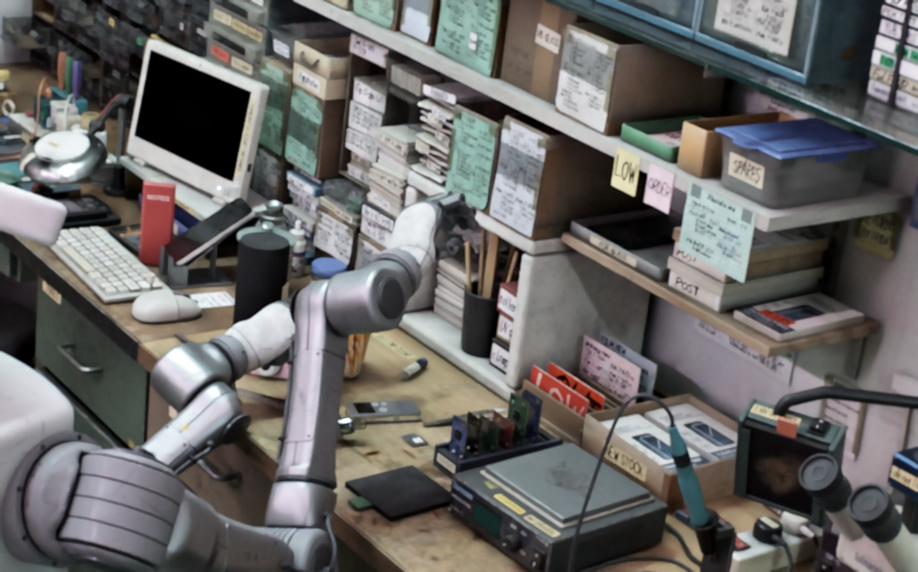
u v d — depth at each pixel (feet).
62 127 11.093
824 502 5.724
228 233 9.551
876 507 5.521
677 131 8.017
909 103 6.818
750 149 7.190
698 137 7.481
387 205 9.384
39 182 10.032
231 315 9.311
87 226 10.170
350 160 9.891
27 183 10.714
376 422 8.370
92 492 5.788
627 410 8.385
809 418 6.991
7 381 6.103
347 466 7.953
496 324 8.929
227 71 9.979
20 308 11.521
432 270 9.389
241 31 10.389
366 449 8.122
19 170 10.894
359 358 8.712
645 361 8.558
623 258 8.159
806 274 7.980
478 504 7.474
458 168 8.799
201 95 10.093
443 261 9.303
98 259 9.661
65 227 10.089
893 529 5.566
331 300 7.302
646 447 8.102
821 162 7.249
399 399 8.634
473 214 7.915
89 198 10.454
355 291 7.236
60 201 10.313
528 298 8.521
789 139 7.329
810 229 8.073
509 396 8.706
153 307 9.073
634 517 7.436
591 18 7.703
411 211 7.714
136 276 9.503
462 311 9.241
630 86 7.886
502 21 8.464
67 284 9.472
